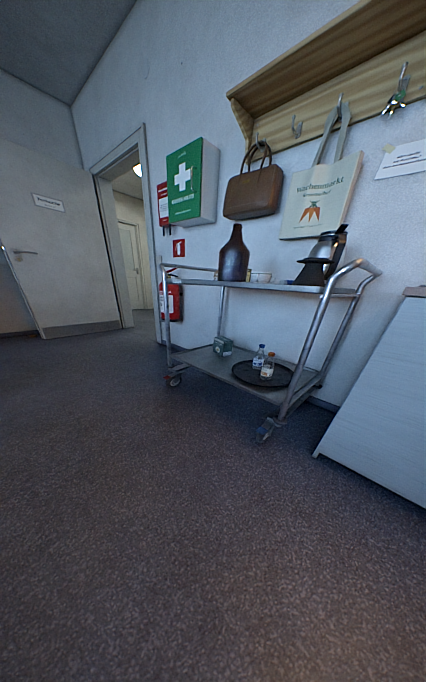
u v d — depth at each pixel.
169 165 1.144
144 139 1.345
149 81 1.186
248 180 0.918
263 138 0.898
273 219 1.011
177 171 1.123
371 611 0.448
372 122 0.692
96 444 0.848
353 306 0.866
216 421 1.028
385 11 0.528
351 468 0.723
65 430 0.913
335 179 0.765
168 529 0.574
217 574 0.492
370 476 0.686
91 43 1.276
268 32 0.781
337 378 1.086
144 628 0.410
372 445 0.644
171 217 1.276
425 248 0.715
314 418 1.096
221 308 1.375
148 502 0.640
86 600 0.441
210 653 0.387
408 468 0.598
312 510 0.644
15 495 0.638
